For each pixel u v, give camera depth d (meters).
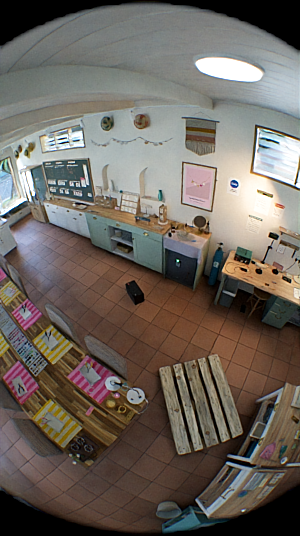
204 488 0.997
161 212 3.064
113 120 2.569
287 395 1.216
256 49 0.190
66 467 1.241
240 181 2.204
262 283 2.353
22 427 0.994
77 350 1.834
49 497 0.681
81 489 0.985
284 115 1.254
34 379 1.547
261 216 2.313
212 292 3.271
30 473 0.981
